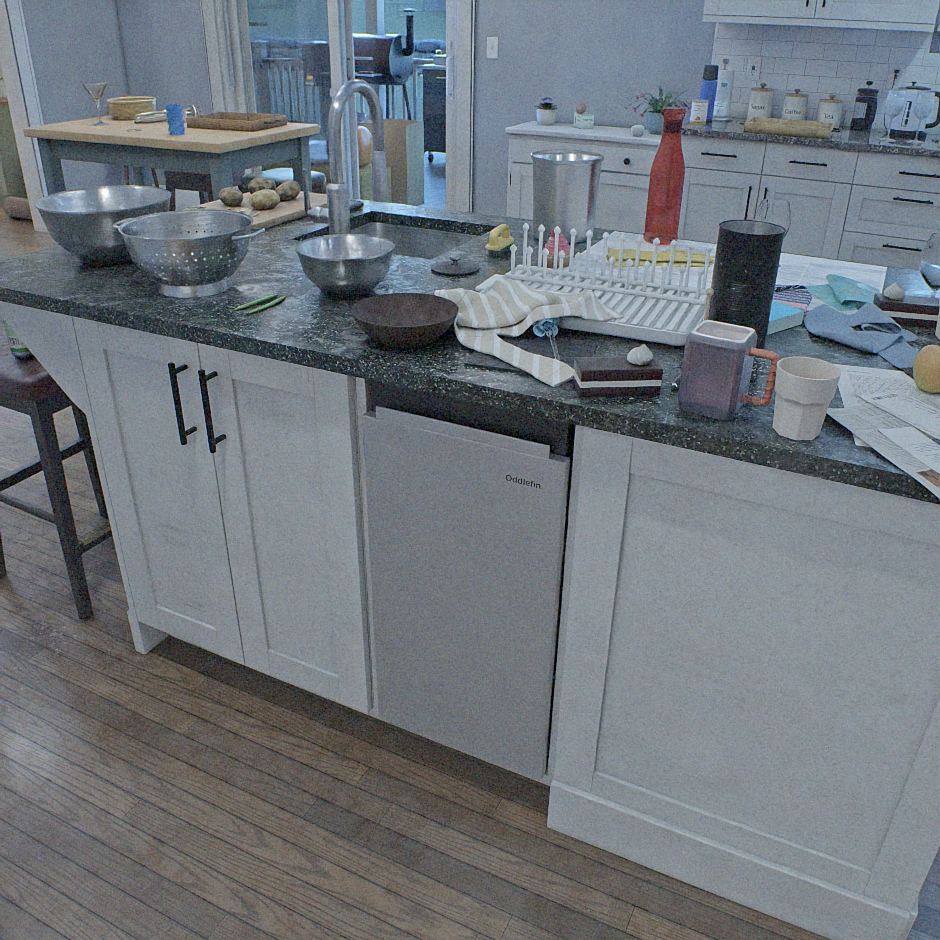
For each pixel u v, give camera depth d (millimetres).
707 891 1540
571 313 1403
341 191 1807
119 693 1967
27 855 1581
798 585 1218
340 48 5330
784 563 1214
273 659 1850
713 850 1488
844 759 1308
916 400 1235
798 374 1143
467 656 1573
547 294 1442
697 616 1319
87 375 1725
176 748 1825
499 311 1475
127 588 1993
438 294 1560
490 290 1573
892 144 3682
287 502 1627
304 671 1818
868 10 3709
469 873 1570
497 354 1343
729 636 1308
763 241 1285
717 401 1156
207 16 5579
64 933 1447
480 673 1577
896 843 1321
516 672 1535
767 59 4254
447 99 5150
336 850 1610
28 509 2150
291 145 3941
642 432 1179
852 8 3733
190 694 1969
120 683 1996
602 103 4721
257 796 1718
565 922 1486
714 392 1153
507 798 1723
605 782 1553
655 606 1346
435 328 1361
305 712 1926
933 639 1159
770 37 4205
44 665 2044
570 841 1634
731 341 1117
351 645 1710
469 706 1630
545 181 1960
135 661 2064
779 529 1195
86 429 2461
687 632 1340
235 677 2022
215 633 1907
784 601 1239
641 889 1543
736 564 1249
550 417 1235
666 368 1334
